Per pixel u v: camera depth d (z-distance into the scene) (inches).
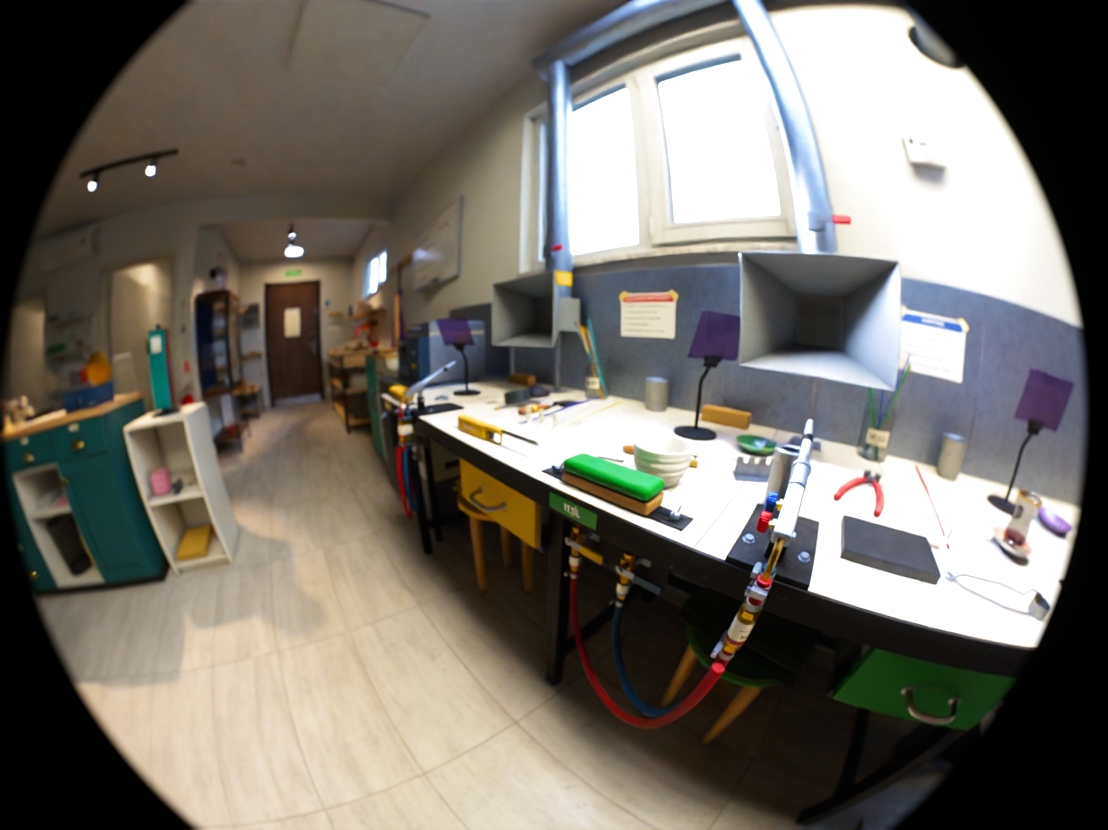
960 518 7.88
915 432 17.21
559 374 49.40
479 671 31.32
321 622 33.76
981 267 8.01
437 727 22.49
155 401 28.49
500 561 54.52
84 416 13.25
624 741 21.37
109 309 37.33
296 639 29.13
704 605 21.36
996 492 7.66
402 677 28.47
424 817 11.38
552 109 37.55
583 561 54.84
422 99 50.75
